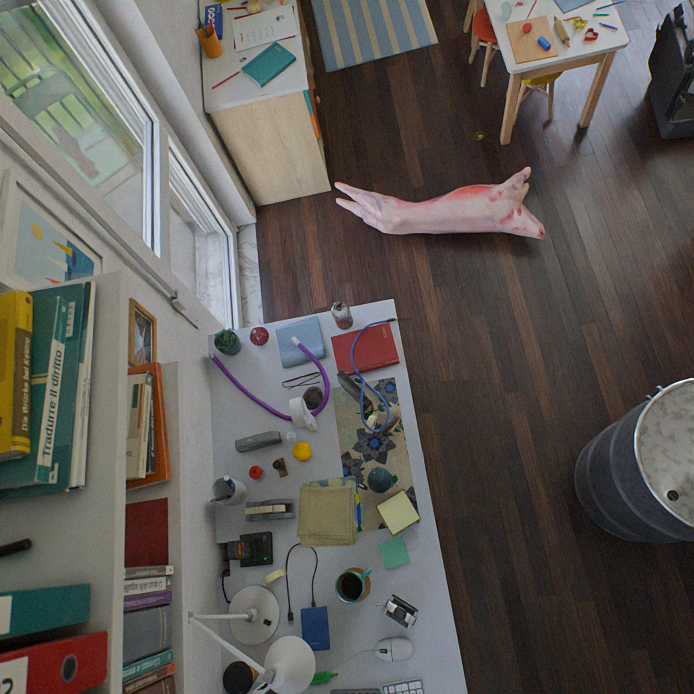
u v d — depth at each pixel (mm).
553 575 2131
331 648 1475
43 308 681
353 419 1683
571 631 2055
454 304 2601
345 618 1496
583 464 2147
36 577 608
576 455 2275
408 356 2544
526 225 2536
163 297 1566
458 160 2889
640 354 2382
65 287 715
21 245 974
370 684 1430
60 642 503
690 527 1511
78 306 701
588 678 1995
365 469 1626
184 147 2376
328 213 2898
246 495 1659
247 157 2627
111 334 706
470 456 2340
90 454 651
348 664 1455
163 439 991
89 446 655
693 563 2072
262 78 2296
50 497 639
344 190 2761
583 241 2613
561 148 2817
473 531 2232
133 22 1826
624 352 2395
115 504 625
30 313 671
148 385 996
